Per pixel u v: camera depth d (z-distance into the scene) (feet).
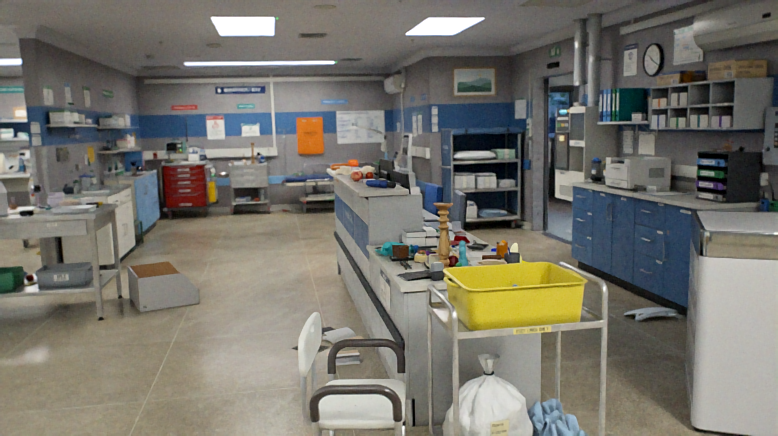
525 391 11.322
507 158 30.772
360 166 40.197
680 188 19.045
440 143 31.942
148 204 32.443
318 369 13.766
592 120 22.188
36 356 15.012
